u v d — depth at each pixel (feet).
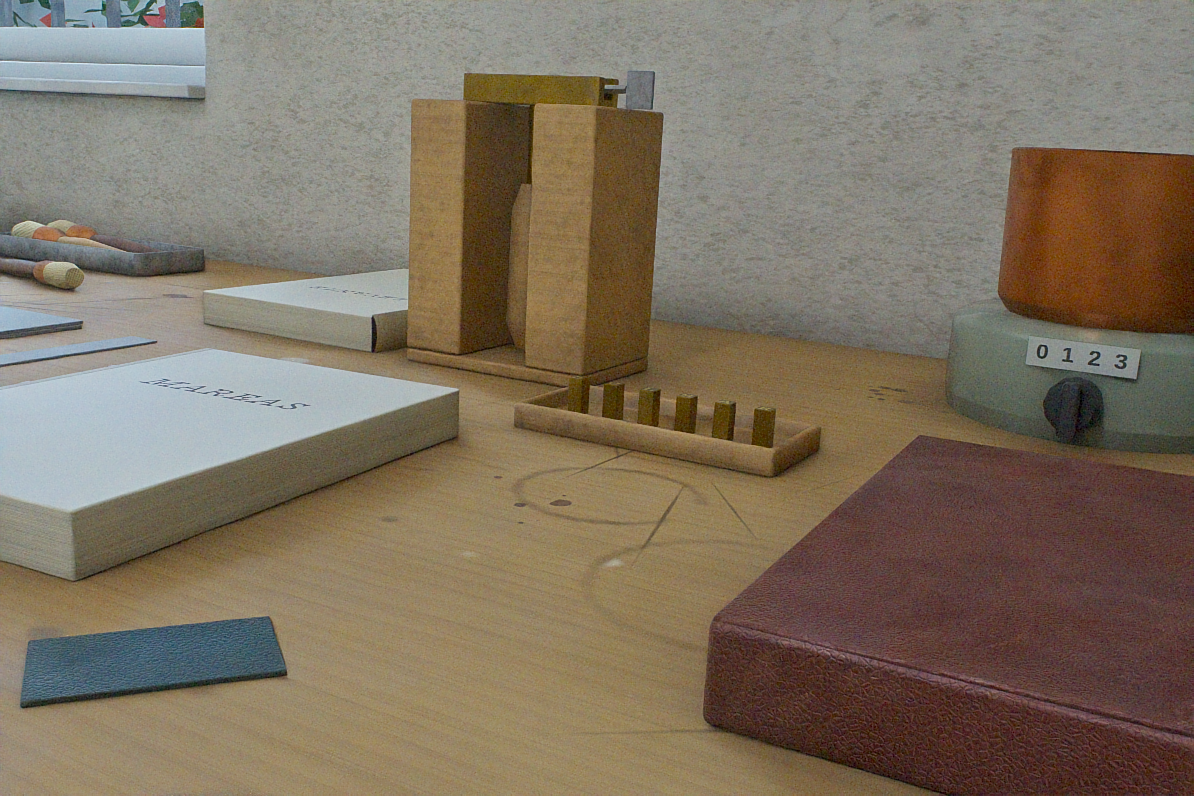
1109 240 1.849
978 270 2.548
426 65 3.176
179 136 3.690
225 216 3.651
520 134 2.251
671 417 1.854
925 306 2.619
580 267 2.024
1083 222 1.866
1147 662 0.838
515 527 1.339
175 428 1.407
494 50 3.061
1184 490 1.290
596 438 1.720
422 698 0.927
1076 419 1.789
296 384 1.676
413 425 1.607
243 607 1.080
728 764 0.853
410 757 0.839
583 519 1.380
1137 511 1.203
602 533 1.335
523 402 1.786
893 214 2.619
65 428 1.381
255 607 1.082
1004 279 2.031
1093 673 0.816
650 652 1.032
